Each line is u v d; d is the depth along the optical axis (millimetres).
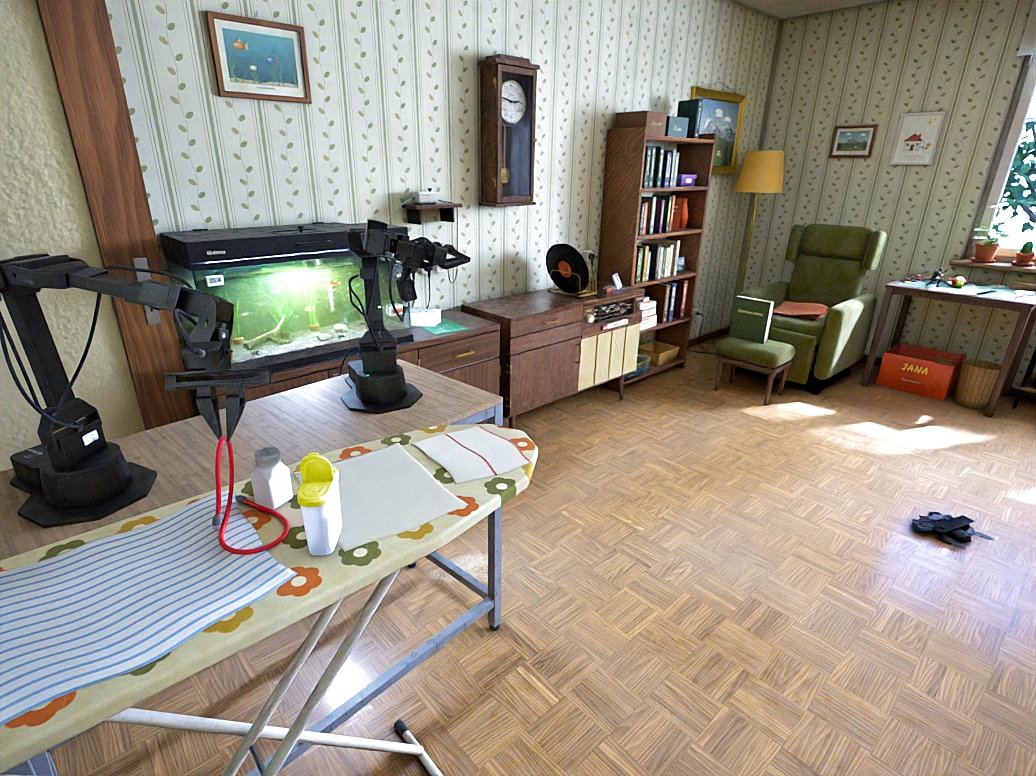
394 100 2419
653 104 3568
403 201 2583
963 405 3602
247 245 1834
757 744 1467
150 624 697
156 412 1938
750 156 4152
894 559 2170
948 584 2040
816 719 1535
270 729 1079
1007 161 3595
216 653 667
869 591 2004
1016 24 3355
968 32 3518
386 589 1007
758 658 1725
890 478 2741
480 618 1870
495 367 2727
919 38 3701
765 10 4034
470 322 2680
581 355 3133
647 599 1958
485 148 2756
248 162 2107
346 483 1011
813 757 1436
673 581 2045
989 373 3460
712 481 2702
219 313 880
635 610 1909
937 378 3667
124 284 886
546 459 2894
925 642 1789
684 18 3534
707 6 3652
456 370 2565
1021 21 3336
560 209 3277
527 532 2313
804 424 3316
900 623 1863
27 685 614
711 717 1538
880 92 3924
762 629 1834
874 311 3886
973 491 2635
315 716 1532
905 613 1905
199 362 785
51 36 1501
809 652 1748
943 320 3964
